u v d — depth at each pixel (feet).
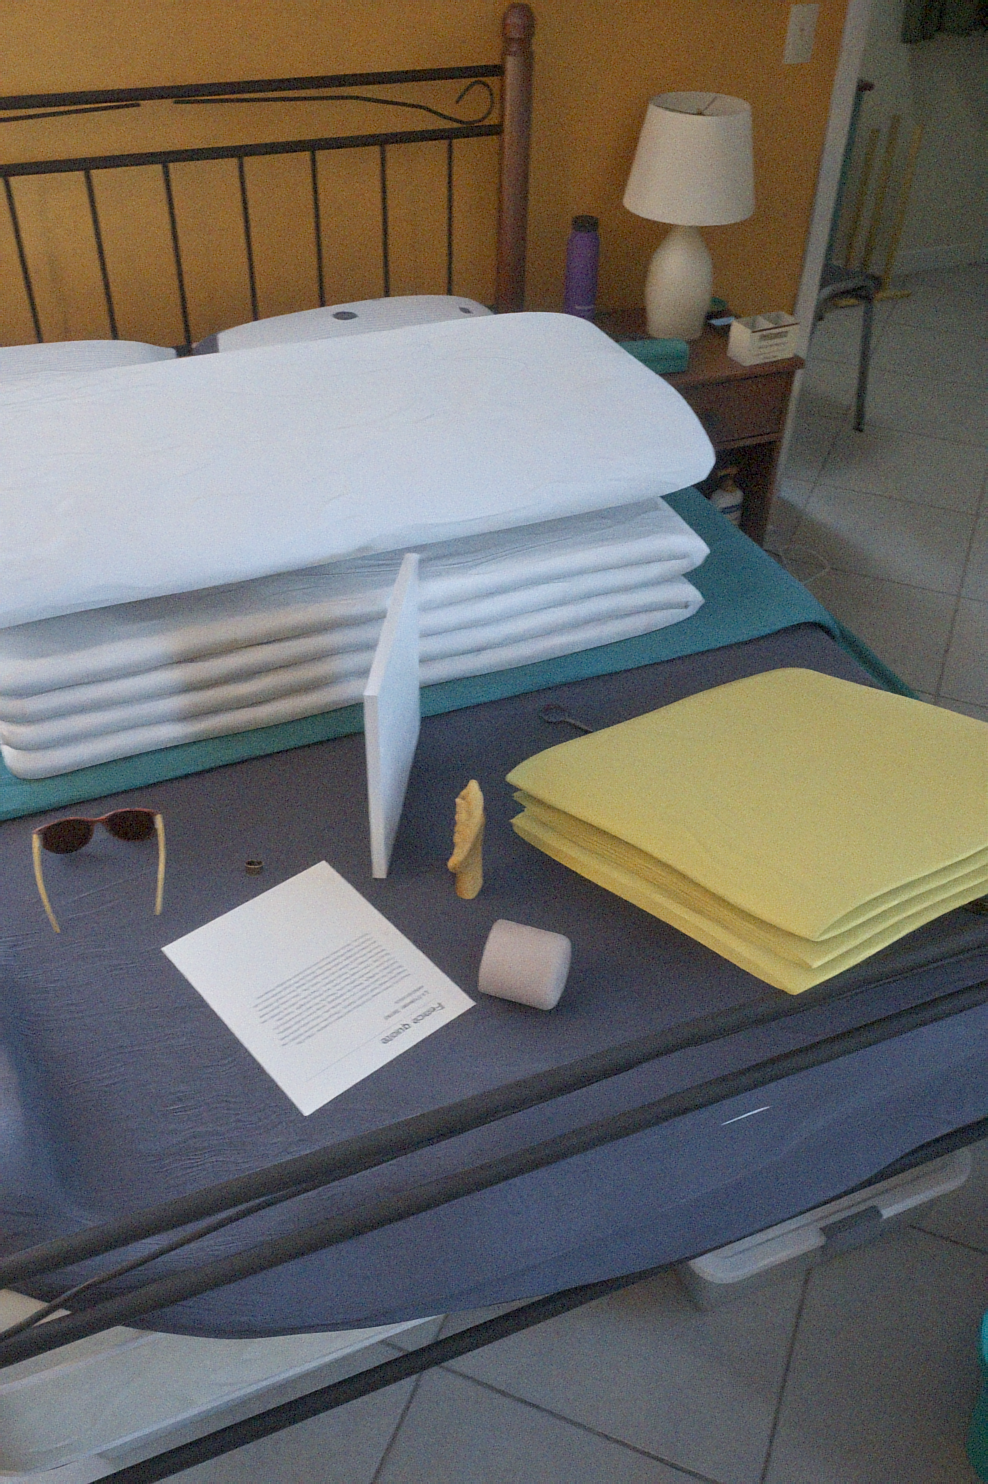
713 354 9.161
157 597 5.270
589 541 5.703
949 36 14.788
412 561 4.994
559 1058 4.241
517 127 8.359
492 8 8.188
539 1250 4.030
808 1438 5.386
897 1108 4.804
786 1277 5.934
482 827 4.737
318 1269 3.737
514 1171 3.724
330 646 5.378
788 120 9.491
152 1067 4.191
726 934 4.052
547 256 9.377
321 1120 4.054
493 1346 5.650
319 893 4.813
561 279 9.535
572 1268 4.264
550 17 8.365
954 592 10.586
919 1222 6.168
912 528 11.394
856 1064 4.410
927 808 4.300
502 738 5.563
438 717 5.665
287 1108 4.085
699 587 6.430
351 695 5.568
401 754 5.053
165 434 5.174
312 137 8.225
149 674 5.084
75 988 4.431
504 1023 4.368
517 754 5.482
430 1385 5.512
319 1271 3.737
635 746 4.997
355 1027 4.335
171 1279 3.430
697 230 8.963
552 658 5.929
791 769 4.686
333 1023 4.346
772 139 9.532
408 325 7.772
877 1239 6.094
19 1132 3.714
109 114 7.683
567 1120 4.083
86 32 7.383
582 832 4.651
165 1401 3.979
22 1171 3.563
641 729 5.149
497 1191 3.959
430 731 5.587
